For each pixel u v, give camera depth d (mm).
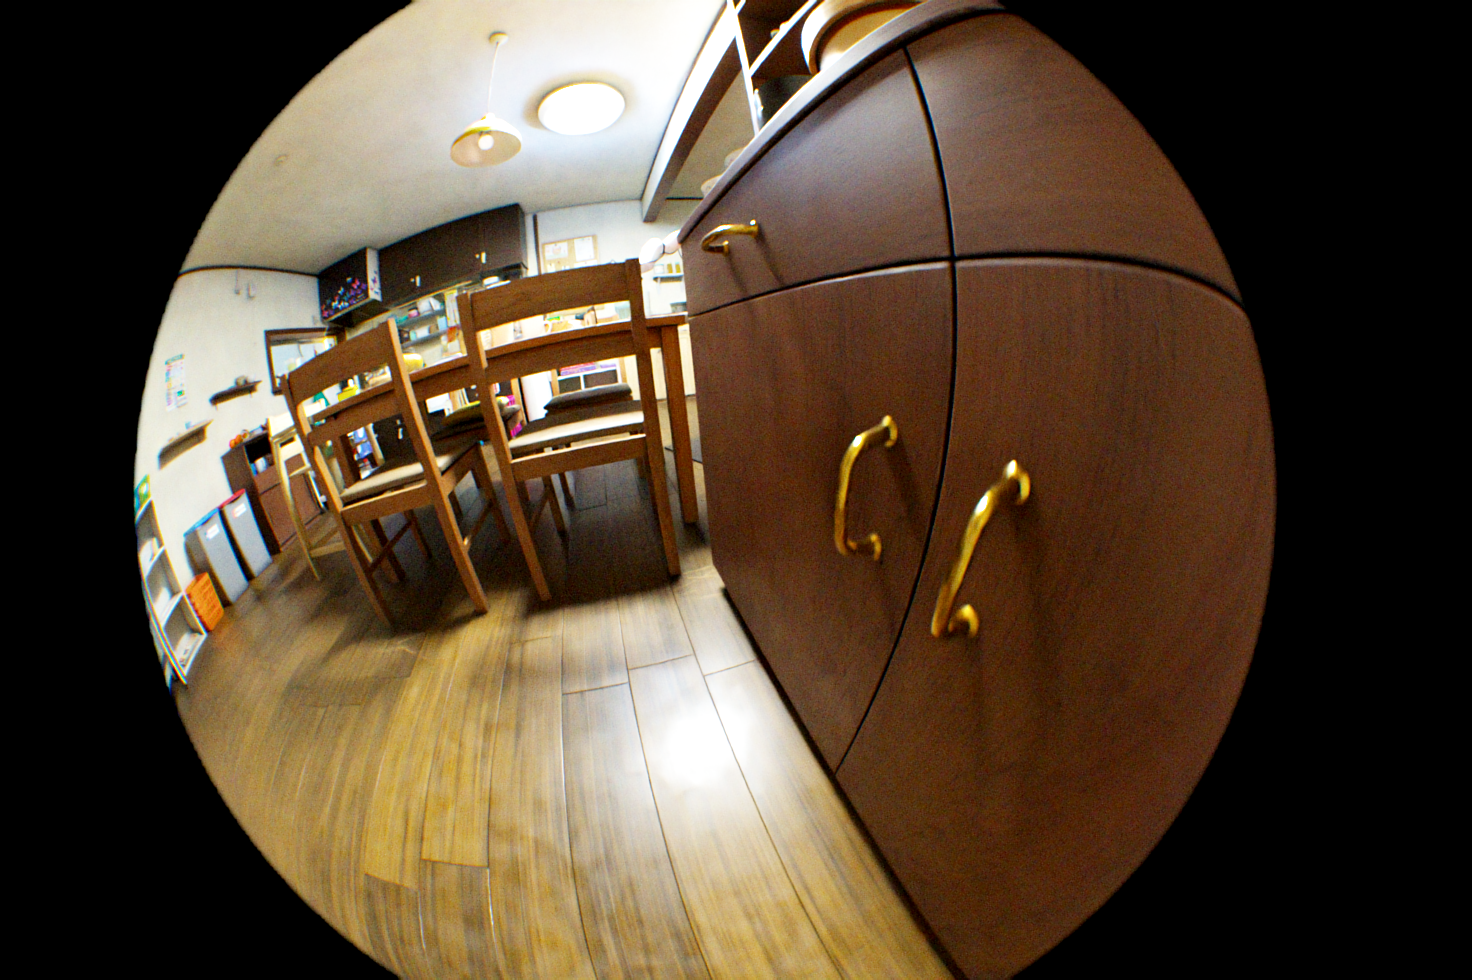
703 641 749
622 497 1504
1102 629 84
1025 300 101
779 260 295
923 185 124
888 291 186
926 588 211
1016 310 108
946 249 132
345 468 774
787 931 205
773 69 382
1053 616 113
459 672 651
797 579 424
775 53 324
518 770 450
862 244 190
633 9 469
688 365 3501
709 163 2292
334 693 494
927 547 213
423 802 338
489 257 2507
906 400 201
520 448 803
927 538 209
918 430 197
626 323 889
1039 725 111
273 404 1360
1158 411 53
